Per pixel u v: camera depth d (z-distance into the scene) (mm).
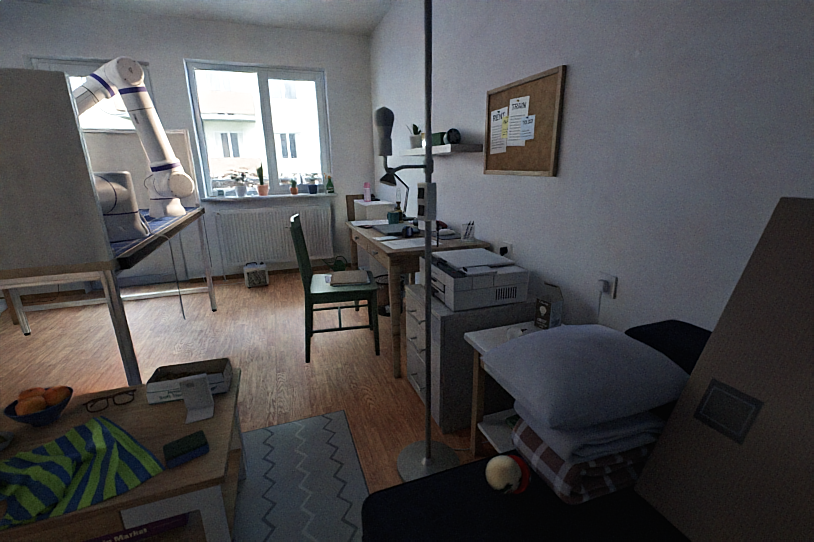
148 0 3011
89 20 3161
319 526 1258
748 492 676
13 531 782
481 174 2117
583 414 754
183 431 1066
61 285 3574
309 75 3917
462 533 777
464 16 2107
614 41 1241
